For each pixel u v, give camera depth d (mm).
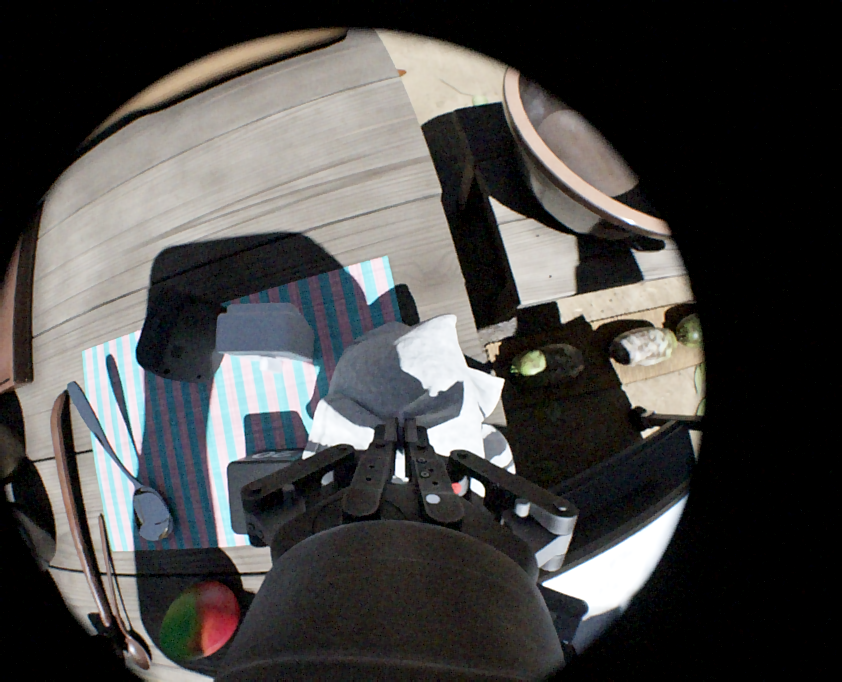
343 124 327
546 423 816
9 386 362
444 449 201
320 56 339
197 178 360
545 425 816
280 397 323
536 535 99
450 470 140
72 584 376
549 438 812
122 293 373
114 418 363
